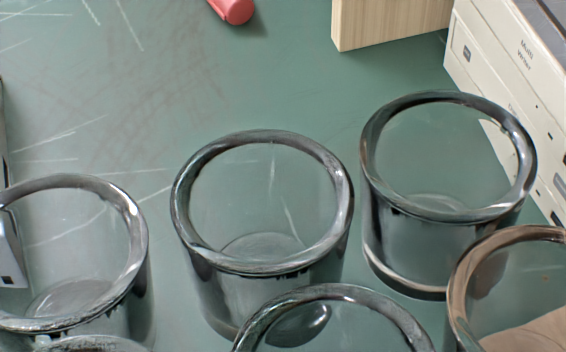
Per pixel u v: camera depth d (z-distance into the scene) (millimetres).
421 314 405
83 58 517
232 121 484
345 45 514
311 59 515
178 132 479
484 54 456
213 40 526
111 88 501
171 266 423
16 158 468
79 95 498
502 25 427
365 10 499
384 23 511
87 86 502
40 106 492
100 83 504
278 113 487
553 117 399
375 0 496
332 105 491
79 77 507
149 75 507
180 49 521
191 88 500
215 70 510
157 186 455
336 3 498
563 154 398
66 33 531
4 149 461
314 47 521
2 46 524
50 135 478
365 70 508
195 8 545
